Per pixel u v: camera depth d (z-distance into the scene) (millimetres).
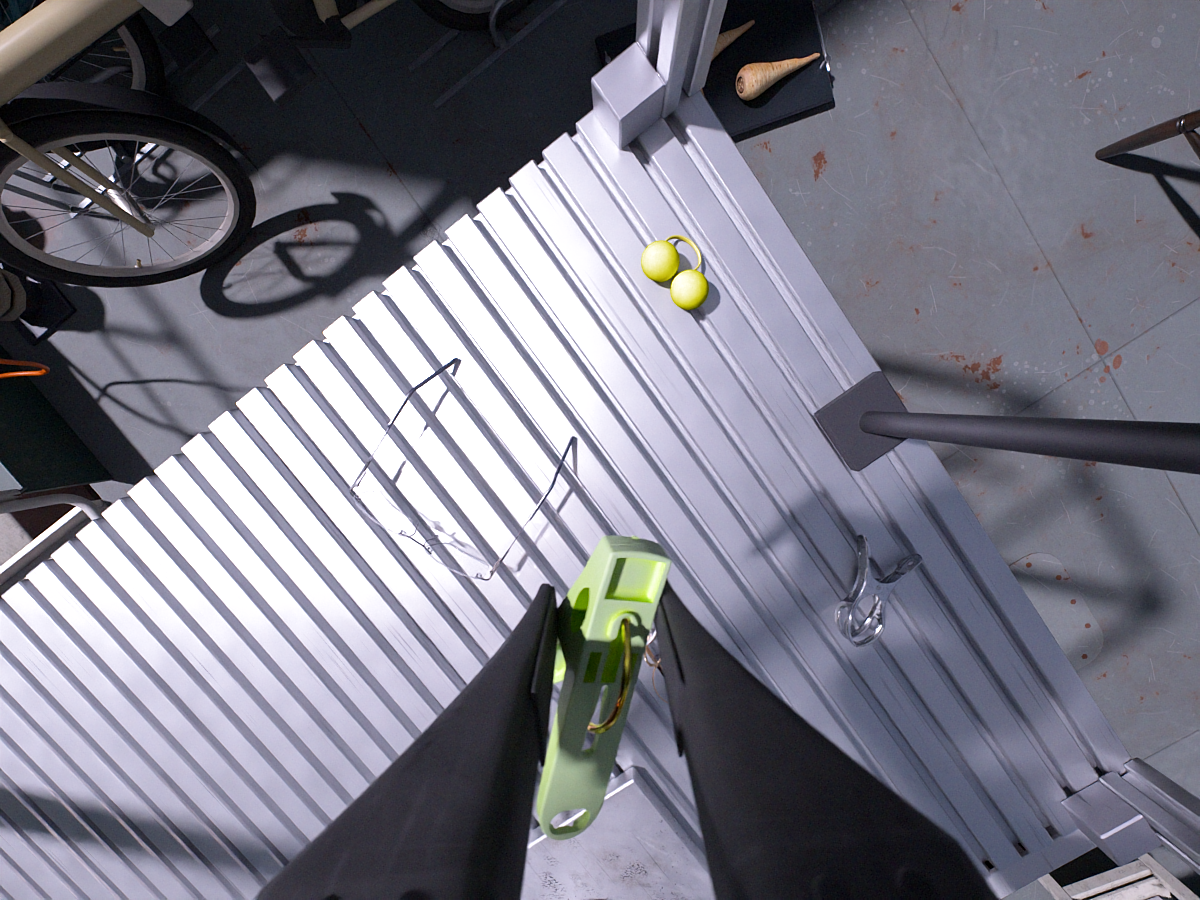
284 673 421
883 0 1091
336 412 390
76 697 420
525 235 355
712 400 377
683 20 255
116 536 403
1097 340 1187
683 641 102
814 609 393
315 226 1192
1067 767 408
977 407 1218
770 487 391
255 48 772
